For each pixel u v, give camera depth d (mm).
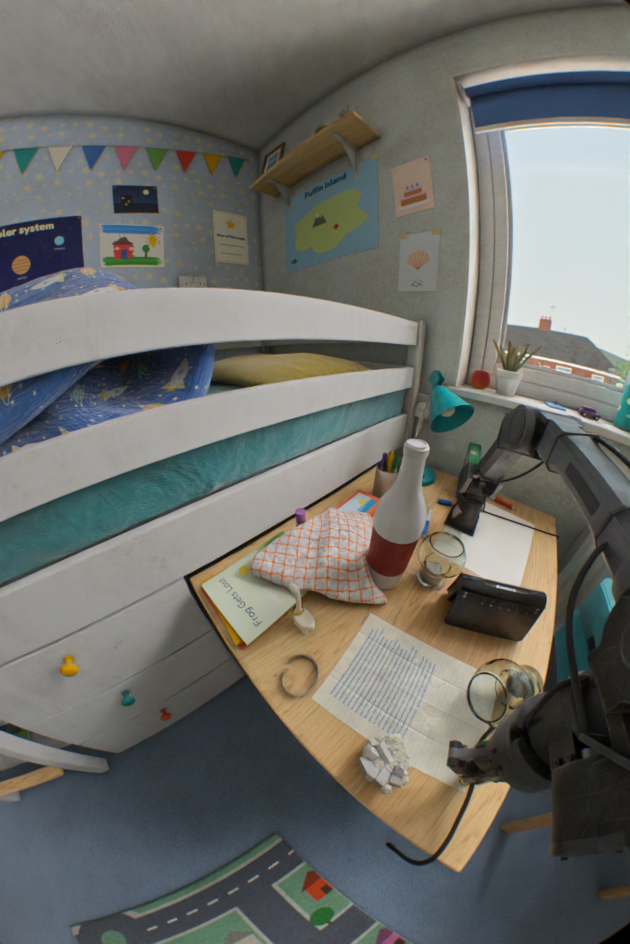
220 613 352
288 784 395
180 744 474
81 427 227
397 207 566
